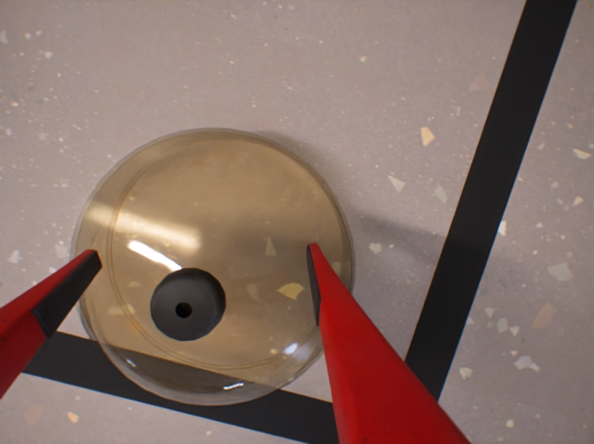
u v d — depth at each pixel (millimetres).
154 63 198
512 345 231
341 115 208
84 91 197
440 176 216
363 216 215
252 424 223
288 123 206
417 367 227
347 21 203
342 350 79
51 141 198
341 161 211
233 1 198
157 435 219
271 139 207
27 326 90
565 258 227
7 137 196
